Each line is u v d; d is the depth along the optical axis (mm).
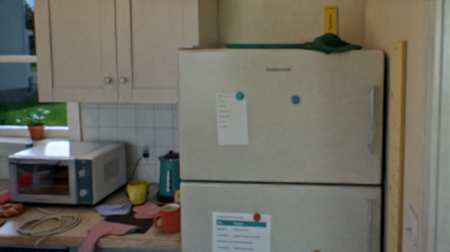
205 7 1788
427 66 777
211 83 1299
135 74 1733
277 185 1318
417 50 913
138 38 1719
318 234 1319
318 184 1321
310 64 1274
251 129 1304
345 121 1282
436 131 744
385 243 1325
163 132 2067
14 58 2206
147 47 1720
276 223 1325
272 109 1294
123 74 1728
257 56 1283
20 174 1816
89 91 1745
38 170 1928
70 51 1743
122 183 1989
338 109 1280
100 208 1737
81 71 1747
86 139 2096
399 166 1047
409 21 996
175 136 2064
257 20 1992
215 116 1308
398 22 1134
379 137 1280
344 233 1313
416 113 918
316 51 1271
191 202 1337
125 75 1728
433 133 745
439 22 727
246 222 1330
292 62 1277
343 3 1959
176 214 1521
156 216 1494
